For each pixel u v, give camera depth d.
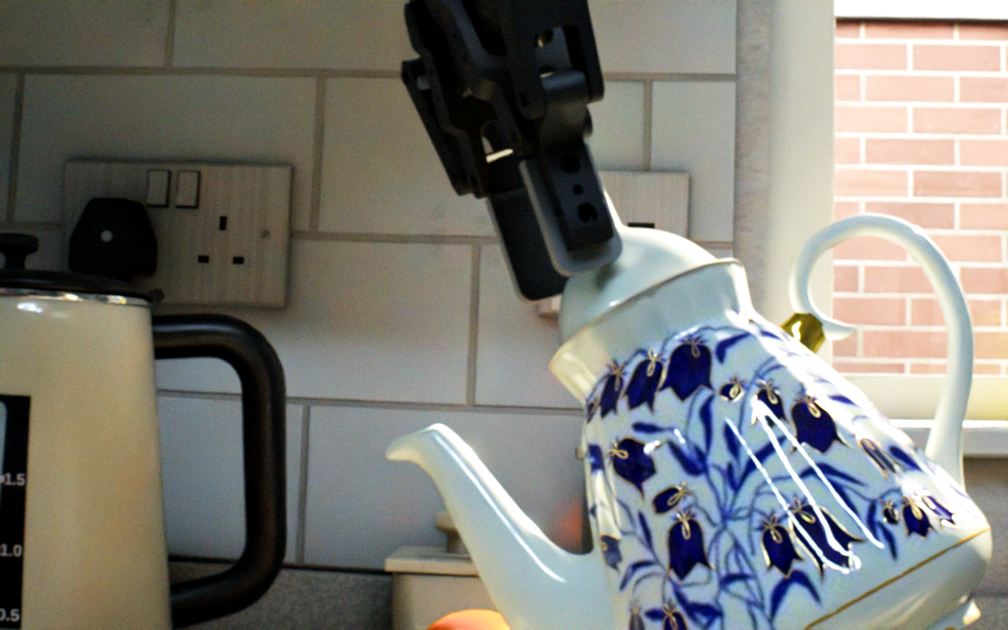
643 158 0.981
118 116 1.028
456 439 0.514
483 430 0.968
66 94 1.035
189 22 1.032
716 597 0.445
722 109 0.979
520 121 0.503
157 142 1.022
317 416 0.982
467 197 0.991
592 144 0.986
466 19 0.518
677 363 0.487
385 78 1.009
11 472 0.758
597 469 0.495
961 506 0.465
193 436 0.990
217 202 1.001
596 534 0.499
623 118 0.986
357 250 0.995
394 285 0.989
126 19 1.038
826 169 1.101
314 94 1.014
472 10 0.518
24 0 1.049
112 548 0.775
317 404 0.983
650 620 0.459
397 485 0.970
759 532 0.448
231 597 0.837
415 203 0.995
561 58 0.518
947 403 0.507
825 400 0.479
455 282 0.984
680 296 0.497
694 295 0.499
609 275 0.509
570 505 0.955
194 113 1.022
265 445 0.853
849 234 0.532
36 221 1.025
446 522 0.883
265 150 1.012
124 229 0.982
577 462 0.958
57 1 1.046
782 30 1.120
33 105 1.037
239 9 1.029
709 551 0.452
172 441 0.991
